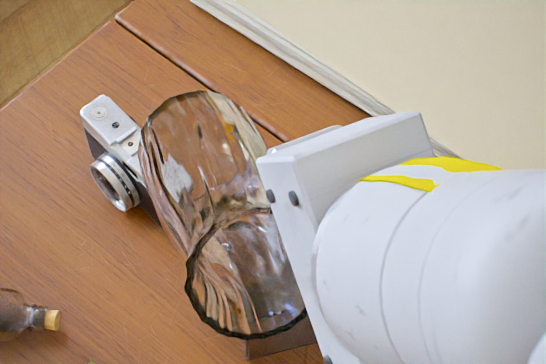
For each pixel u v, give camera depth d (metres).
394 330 0.257
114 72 0.827
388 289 0.256
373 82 0.795
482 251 0.217
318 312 0.362
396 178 0.289
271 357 0.697
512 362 0.211
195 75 0.830
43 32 1.800
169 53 0.840
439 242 0.234
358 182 0.325
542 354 0.154
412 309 0.241
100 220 0.752
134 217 0.754
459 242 0.225
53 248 0.738
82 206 0.758
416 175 0.284
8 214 0.752
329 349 0.366
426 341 0.236
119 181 0.716
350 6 0.837
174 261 0.735
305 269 0.357
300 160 0.323
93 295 0.719
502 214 0.220
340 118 0.809
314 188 0.324
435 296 0.228
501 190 0.230
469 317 0.215
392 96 0.788
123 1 1.847
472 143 0.766
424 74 0.801
